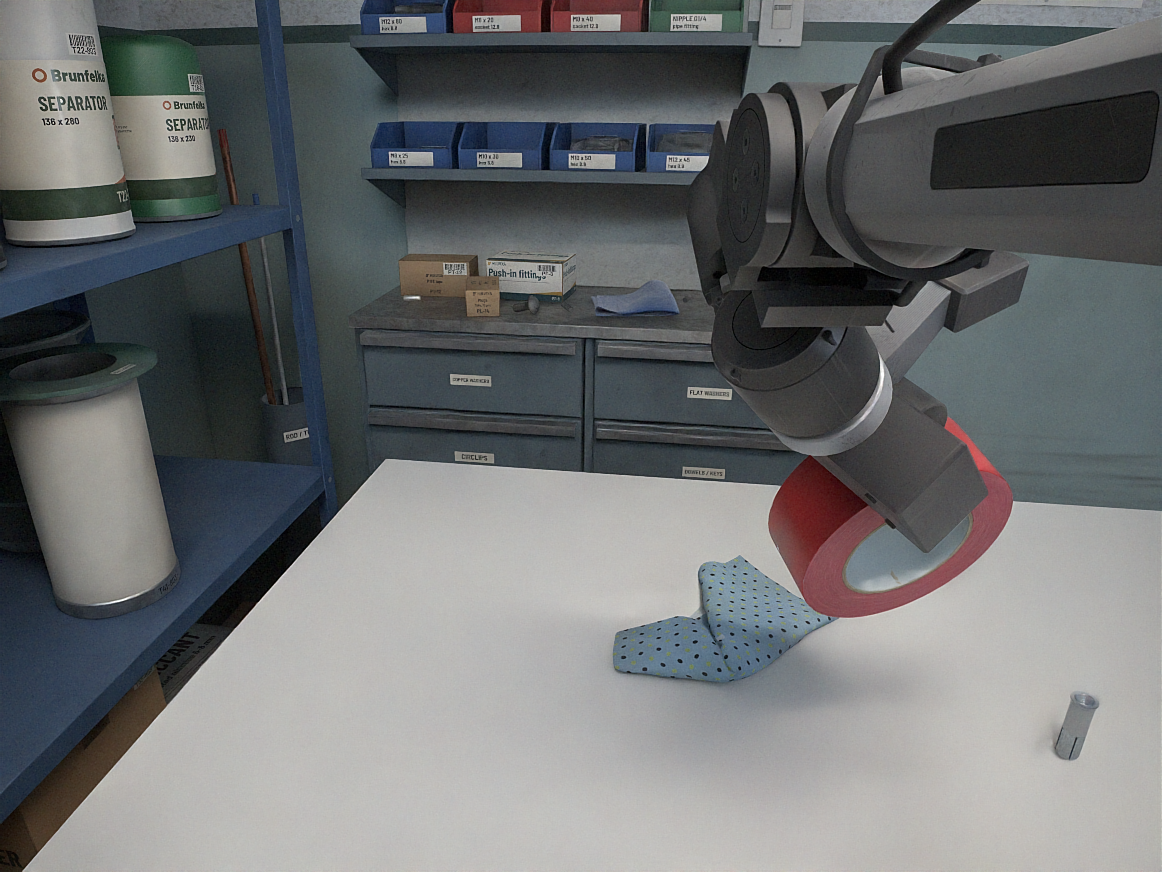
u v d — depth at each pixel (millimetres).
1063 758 554
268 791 526
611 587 757
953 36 1285
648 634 665
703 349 1229
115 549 942
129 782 530
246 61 1463
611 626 700
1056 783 534
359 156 1502
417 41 1214
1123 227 115
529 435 1344
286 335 1669
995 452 1546
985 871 472
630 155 1245
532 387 1310
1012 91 138
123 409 914
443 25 1213
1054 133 127
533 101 1404
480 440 1361
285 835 494
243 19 1434
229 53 1461
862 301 282
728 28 1157
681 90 1362
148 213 1019
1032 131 133
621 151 1246
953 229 164
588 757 558
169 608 985
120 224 896
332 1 1401
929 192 167
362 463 1762
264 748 562
